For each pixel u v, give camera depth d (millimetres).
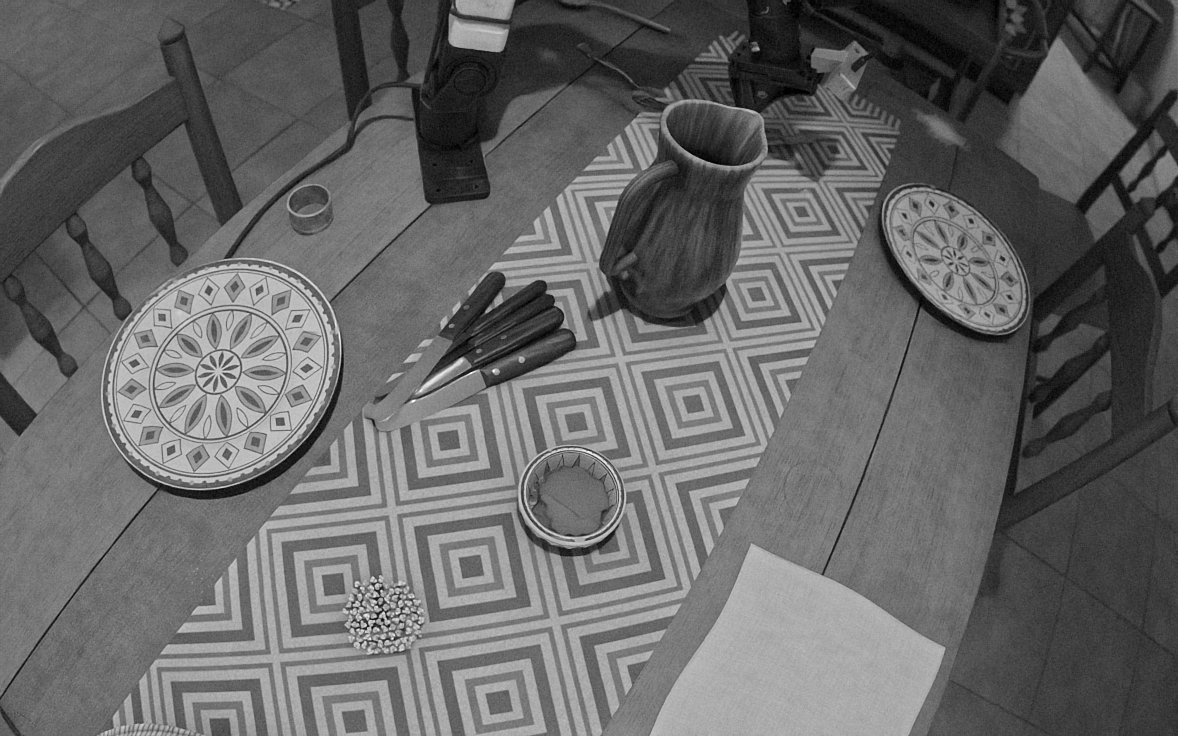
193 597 487
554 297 679
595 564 546
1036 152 2344
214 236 676
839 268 749
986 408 675
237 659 466
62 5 2212
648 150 810
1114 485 1515
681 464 601
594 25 955
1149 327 599
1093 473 613
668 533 567
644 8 1003
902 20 2567
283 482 551
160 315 599
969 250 796
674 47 949
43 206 556
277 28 2103
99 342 1404
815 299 719
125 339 578
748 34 1005
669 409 628
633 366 648
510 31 922
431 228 710
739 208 570
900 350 701
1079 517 1449
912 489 613
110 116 583
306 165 742
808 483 606
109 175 619
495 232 717
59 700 413
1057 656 1239
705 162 508
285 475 555
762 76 703
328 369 588
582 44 916
